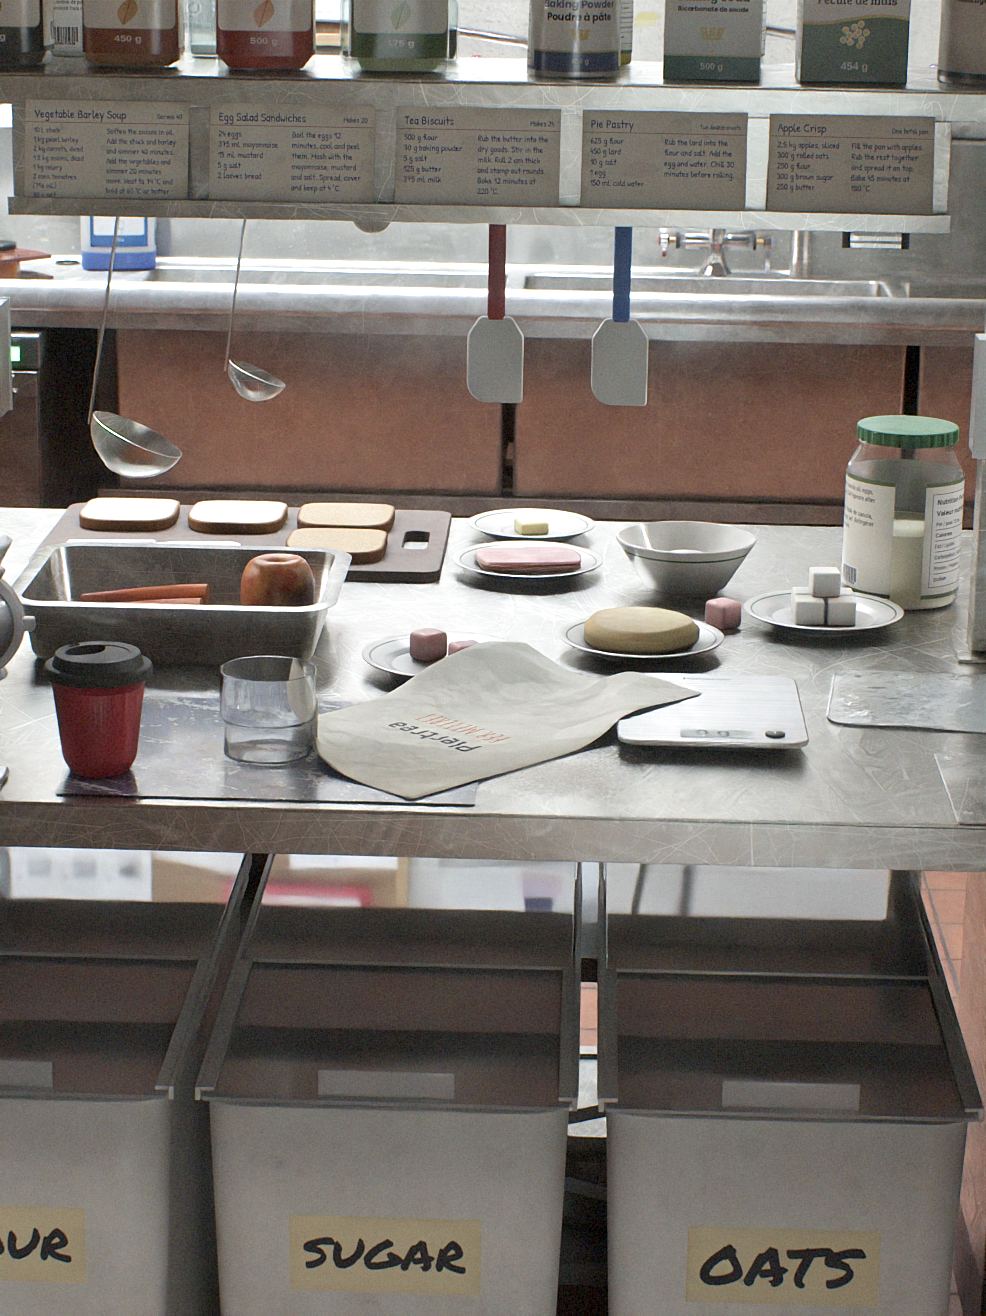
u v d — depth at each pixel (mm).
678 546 3344
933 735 2796
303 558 3172
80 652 2646
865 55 2837
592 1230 3553
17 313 5109
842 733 2797
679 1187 2676
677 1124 2658
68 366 5363
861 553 3227
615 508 5217
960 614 3221
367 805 2576
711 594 3273
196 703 2851
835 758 2723
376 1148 2675
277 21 2838
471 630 3127
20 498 5136
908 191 2810
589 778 2655
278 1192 2691
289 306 5076
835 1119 2650
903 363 5146
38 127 2830
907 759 2724
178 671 2961
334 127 2822
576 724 2795
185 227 5667
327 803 2579
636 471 5209
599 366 3151
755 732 2734
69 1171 2692
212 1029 3022
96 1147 2684
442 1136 2669
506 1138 2668
